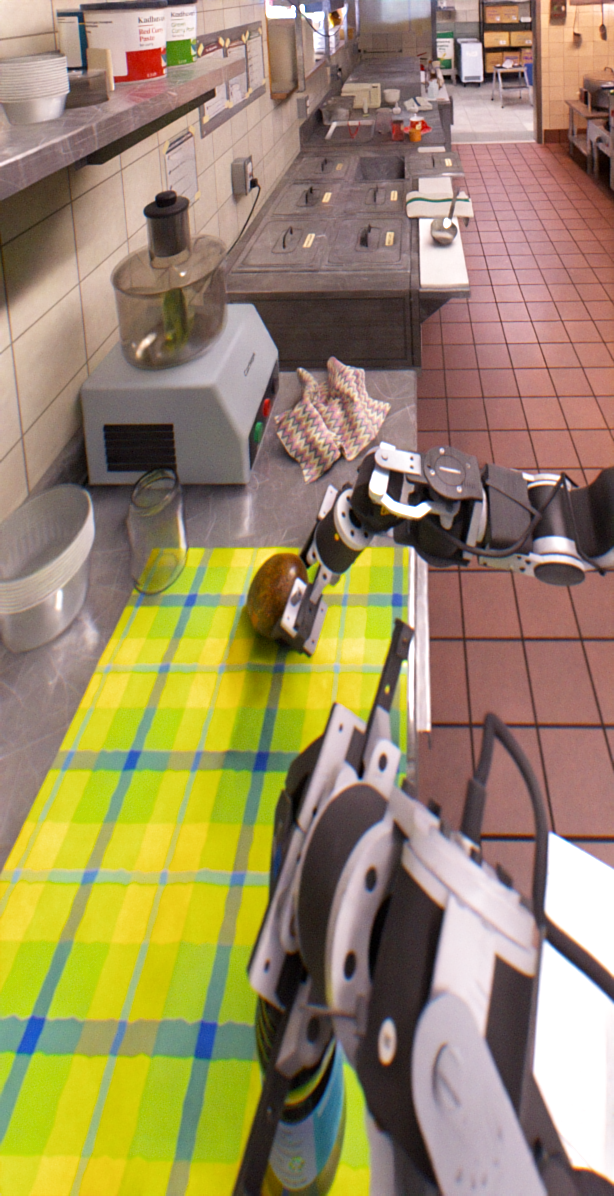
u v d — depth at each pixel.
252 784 0.511
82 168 0.909
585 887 0.681
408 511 0.559
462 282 1.369
